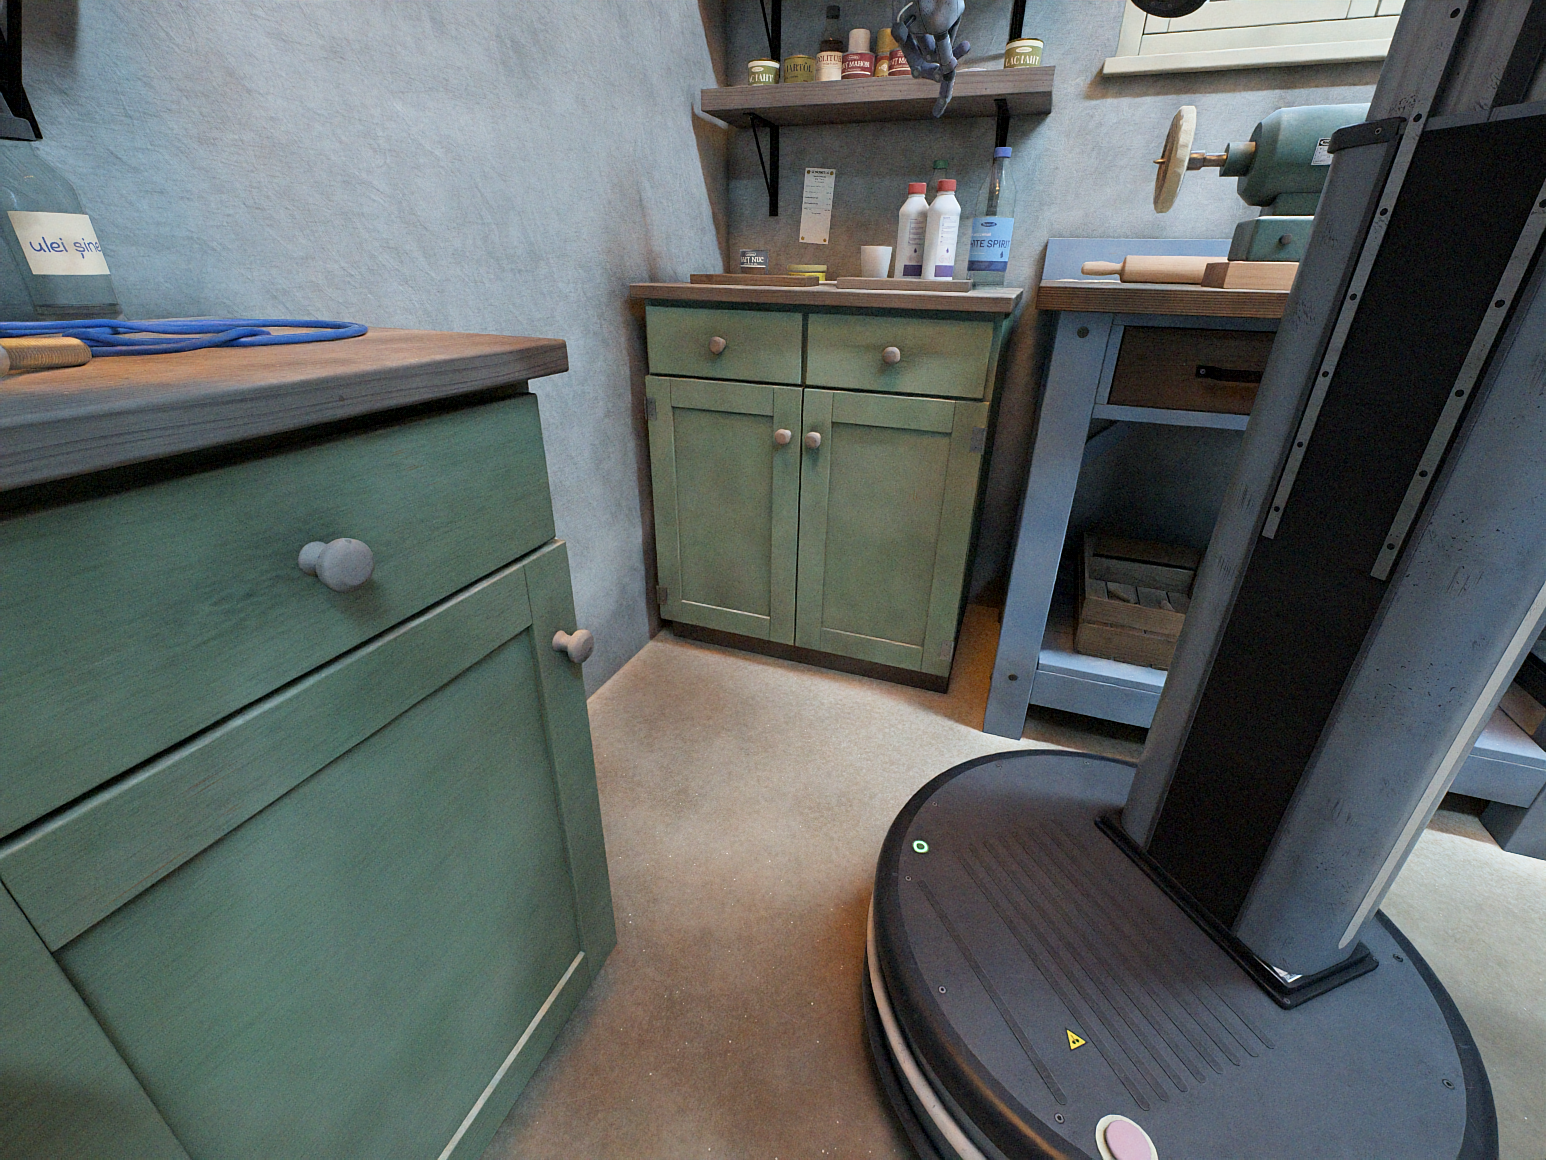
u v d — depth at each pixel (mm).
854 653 1556
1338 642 576
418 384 440
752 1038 869
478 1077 667
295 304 790
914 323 1224
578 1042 860
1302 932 648
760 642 1708
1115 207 1503
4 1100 312
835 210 1705
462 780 576
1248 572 643
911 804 900
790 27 1581
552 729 676
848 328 1268
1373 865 603
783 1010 902
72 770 315
